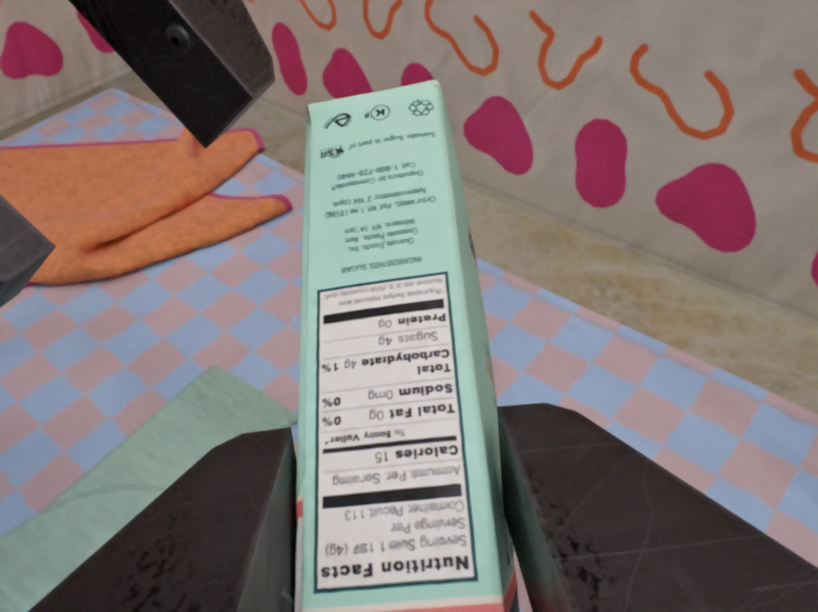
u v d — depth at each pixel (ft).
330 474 0.414
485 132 1.625
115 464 1.223
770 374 1.268
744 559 0.278
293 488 0.423
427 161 0.526
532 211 1.679
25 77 2.230
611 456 0.364
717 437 1.177
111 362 1.428
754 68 1.127
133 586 0.300
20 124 2.264
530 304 1.450
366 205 0.517
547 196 1.615
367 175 0.530
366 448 0.418
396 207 0.511
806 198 1.199
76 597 0.297
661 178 1.374
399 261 0.485
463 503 0.391
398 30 1.615
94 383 1.389
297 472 0.424
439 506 0.392
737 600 0.257
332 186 0.533
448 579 0.371
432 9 1.508
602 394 1.263
